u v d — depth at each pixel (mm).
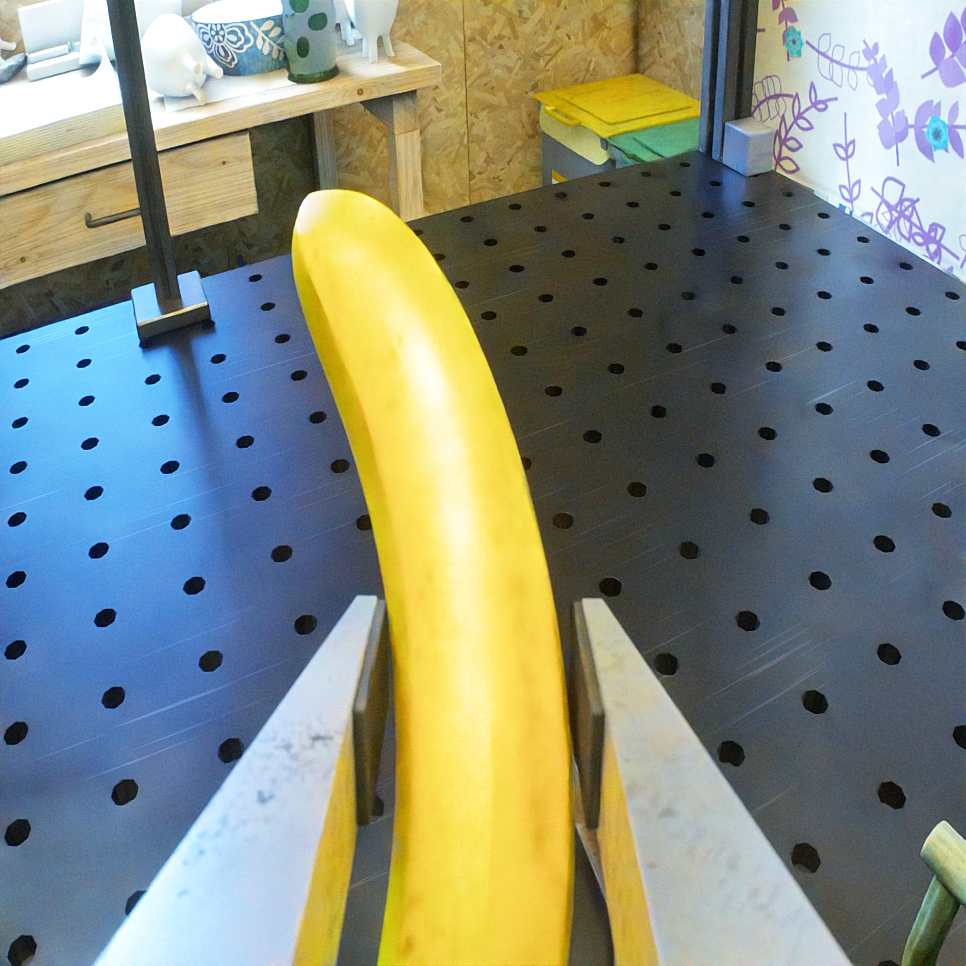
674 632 418
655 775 111
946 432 521
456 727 138
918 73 667
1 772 372
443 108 2118
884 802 351
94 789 365
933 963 243
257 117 1288
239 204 1336
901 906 303
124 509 512
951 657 390
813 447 519
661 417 564
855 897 308
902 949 291
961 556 439
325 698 128
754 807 343
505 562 148
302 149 2006
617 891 111
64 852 342
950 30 629
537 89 2206
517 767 136
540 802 135
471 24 2063
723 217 777
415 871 132
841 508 476
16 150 1176
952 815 328
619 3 2208
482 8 2059
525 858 131
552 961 127
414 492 152
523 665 142
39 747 382
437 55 2058
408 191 1465
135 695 405
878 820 332
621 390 577
